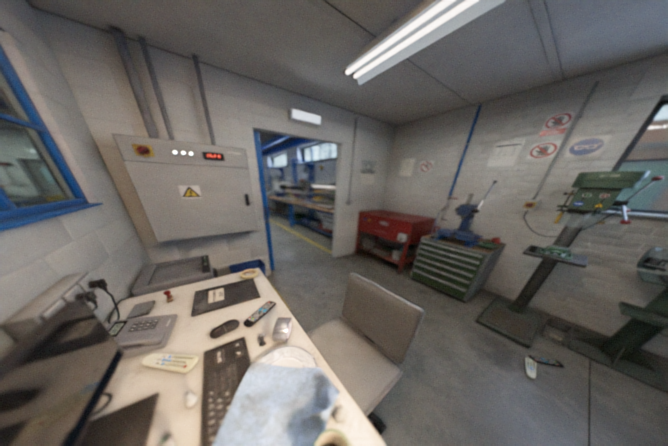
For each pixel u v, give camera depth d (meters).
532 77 1.353
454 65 1.240
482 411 0.966
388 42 0.918
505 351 1.323
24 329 0.454
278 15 0.899
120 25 0.980
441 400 1.011
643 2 0.794
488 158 1.831
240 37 1.042
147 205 1.264
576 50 1.079
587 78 1.303
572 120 1.393
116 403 0.494
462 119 1.929
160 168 1.230
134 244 1.301
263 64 1.278
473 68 1.266
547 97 1.460
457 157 2.041
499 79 1.388
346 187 2.463
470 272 1.704
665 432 0.900
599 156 1.333
